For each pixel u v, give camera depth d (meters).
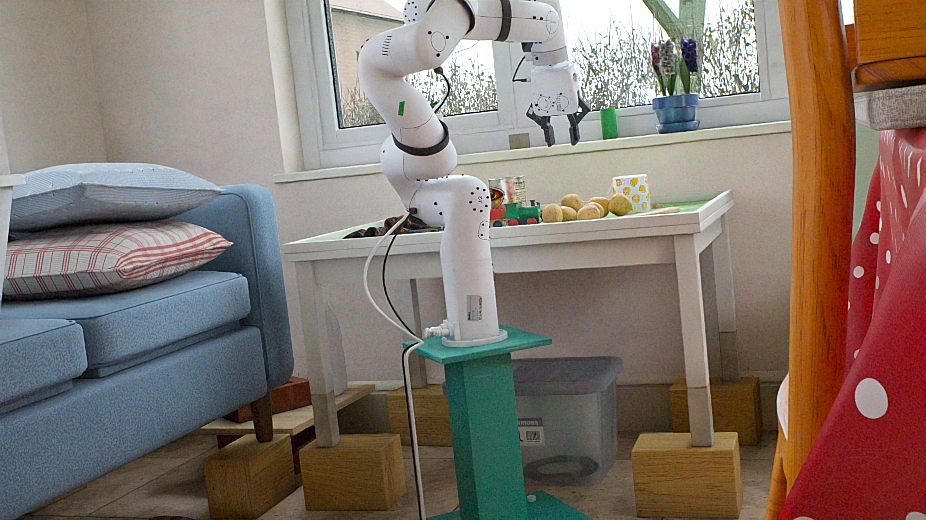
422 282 2.921
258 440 2.485
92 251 1.985
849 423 0.375
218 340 2.239
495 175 2.809
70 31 3.111
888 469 0.368
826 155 0.615
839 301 0.627
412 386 2.877
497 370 1.999
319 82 3.092
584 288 2.766
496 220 2.264
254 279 2.391
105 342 1.890
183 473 2.806
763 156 2.571
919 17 0.591
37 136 2.958
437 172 1.936
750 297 2.624
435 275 2.249
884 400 0.360
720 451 2.064
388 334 2.977
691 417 2.089
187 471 2.821
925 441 0.350
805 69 0.614
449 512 2.249
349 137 3.082
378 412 3.001
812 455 0.391
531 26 2.055
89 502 2.638
